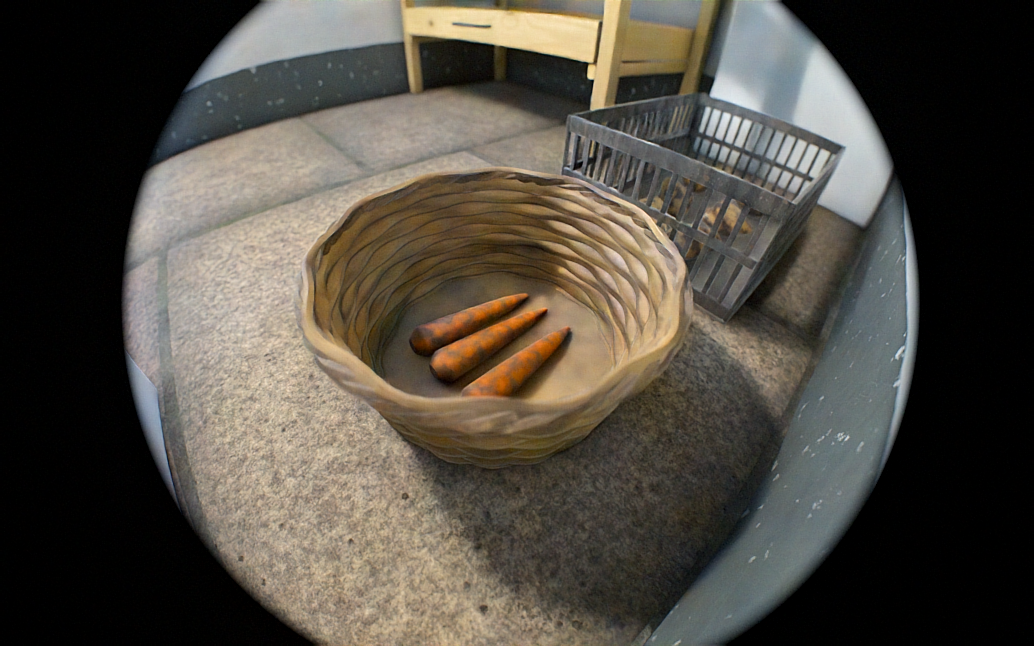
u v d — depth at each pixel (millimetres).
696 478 285
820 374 330
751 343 400
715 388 353
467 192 382
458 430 172
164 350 352
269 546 228
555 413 175
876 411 165
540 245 422
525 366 326
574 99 1212
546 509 265
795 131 549
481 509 263
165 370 332
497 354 362
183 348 353
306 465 277
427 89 1253
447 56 1219
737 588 160
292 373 343
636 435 313
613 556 241
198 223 544
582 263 402
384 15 999
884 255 344
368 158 745
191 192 632
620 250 352
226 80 813
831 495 148
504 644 198
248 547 224
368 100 1131
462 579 227
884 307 251
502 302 393
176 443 276
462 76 1306
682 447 305
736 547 213
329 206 589
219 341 365
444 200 377
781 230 321
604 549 244
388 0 978
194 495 245
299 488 263
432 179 363
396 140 830
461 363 324
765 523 201
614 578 230
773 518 195
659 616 213
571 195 372
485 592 221
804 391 347
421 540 244
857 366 244
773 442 311
